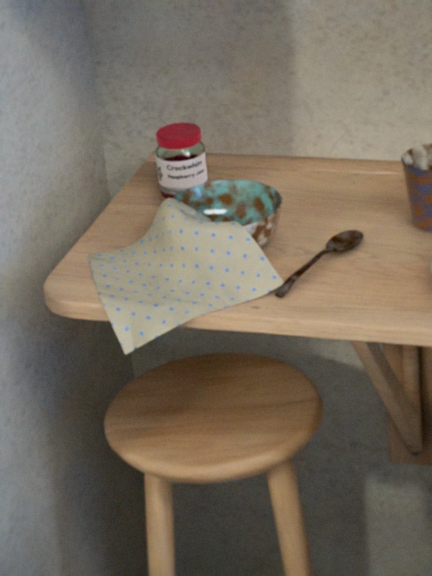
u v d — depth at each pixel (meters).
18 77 2.139
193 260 2.006
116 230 2.165
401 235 2.068
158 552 2.210
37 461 2.264
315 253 2.047
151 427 2.206
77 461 2.400
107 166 2.438
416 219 2.073
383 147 2.278
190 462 2.117
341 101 2.267
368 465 2.530
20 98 2.148
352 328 1.881
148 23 2.309
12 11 2.112
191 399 2.264
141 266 2.057
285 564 2.230
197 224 2.004
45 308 2.261
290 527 2.199
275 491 2.181
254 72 2.290
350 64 2.237
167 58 2.324
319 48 2.241
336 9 2.208
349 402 2.489
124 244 2.125
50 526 2.320
